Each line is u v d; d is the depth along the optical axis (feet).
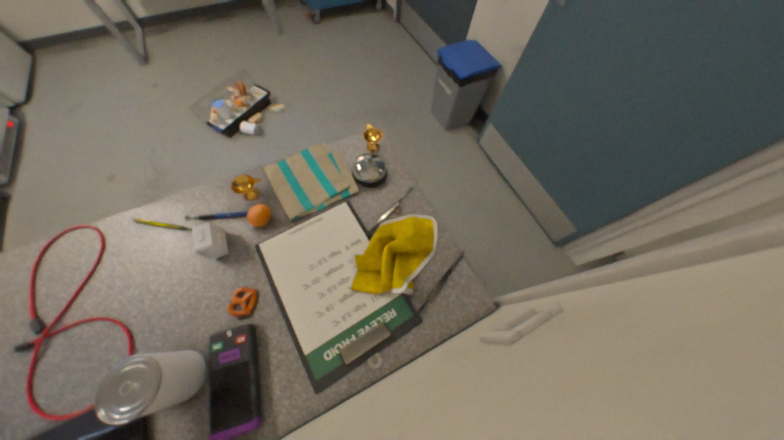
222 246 1.654
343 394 1.403
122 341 1.451
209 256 1.614
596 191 3.918
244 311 1.533
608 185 3.718
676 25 2.518
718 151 2.569
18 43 6.659
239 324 1.527
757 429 0.231
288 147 5.879
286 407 1.363
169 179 5.339
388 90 6.918
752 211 3.174
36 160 5.365
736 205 2.691
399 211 1.924
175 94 6.430
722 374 0.308
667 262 0.724
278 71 7.018
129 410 1.045
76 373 1.371
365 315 1.579
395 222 1.873
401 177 2.061
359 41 7.830
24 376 1.349
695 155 2.741
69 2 6.521
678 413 0.291
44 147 5.521
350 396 1.405
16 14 6.266
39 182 5.141
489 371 0.728
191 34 7.553
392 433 0.665
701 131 2.632
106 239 1.706
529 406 0.463
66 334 1.448
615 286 0.856
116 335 1.462
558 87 3.873
